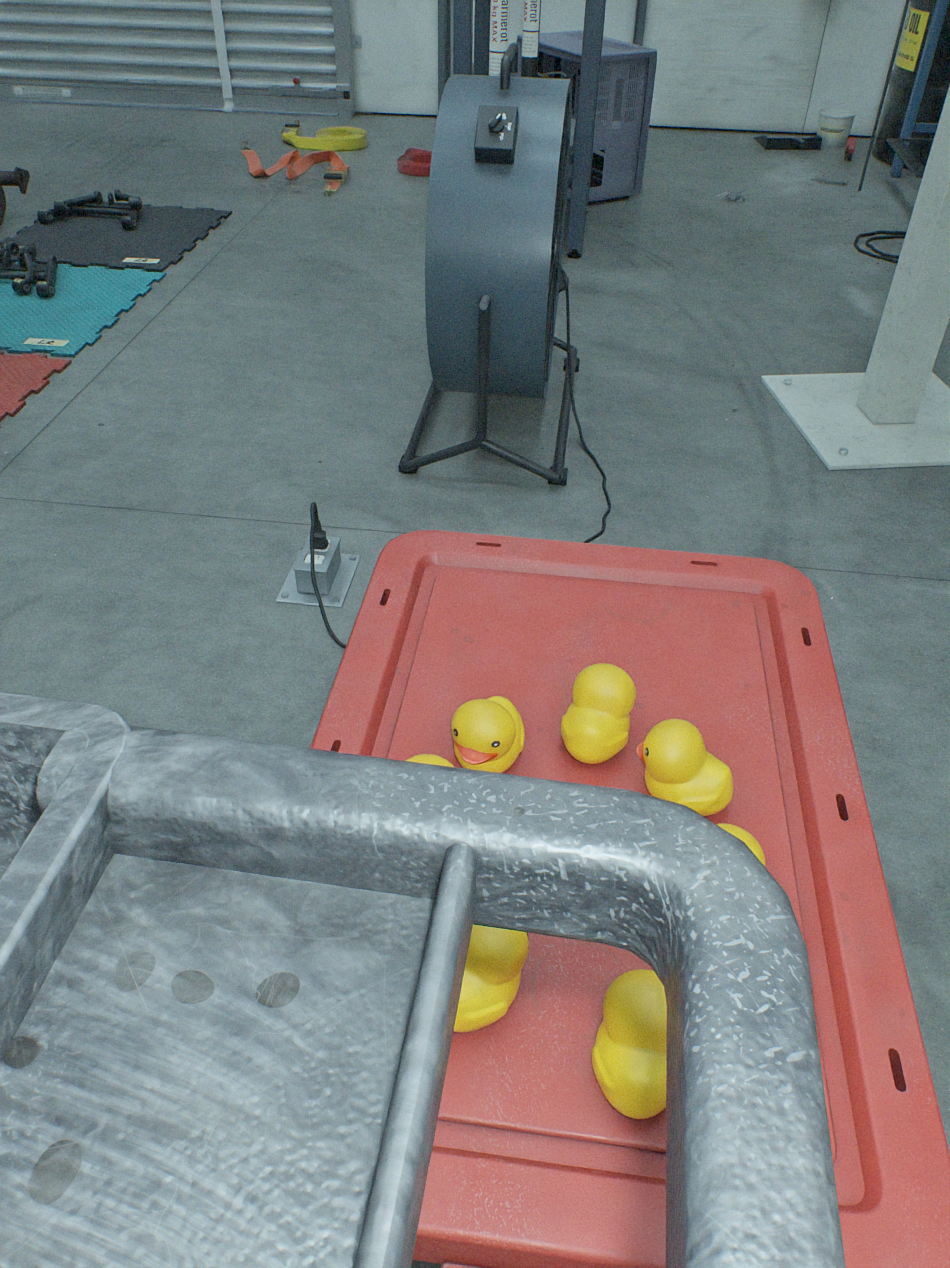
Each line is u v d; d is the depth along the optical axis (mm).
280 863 298
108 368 2442
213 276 2949
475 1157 638
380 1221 203
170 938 286
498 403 2326
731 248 3223
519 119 1749
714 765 850
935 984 1165
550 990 736
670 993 274
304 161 3873
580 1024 715
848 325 2731
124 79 4623
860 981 739
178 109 4662
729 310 2803
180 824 293
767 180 3863
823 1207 206
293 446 2150
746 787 895
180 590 1740
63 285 2846
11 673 1564
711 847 278
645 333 2665
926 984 1165
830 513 1971
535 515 1948
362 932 288
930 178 1967
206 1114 247
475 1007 685
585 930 295
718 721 961
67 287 2834
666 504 1988
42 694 1527
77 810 284
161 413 2260
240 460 2099
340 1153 240
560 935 300
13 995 259
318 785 293
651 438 2203
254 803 289
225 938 286
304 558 1722
